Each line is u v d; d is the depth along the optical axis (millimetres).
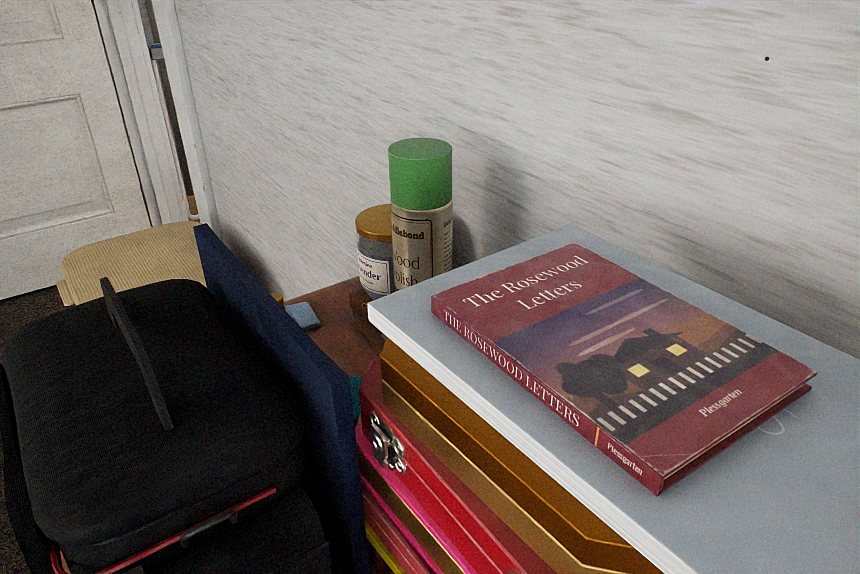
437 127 729
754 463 265
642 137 502
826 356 326
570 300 352
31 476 325
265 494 349
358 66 834
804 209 415
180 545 334
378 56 786
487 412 302
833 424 284
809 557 228
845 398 299
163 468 323
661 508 246
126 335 366
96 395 370
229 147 1411
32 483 321
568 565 267
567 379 295
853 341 415
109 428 346
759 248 449
